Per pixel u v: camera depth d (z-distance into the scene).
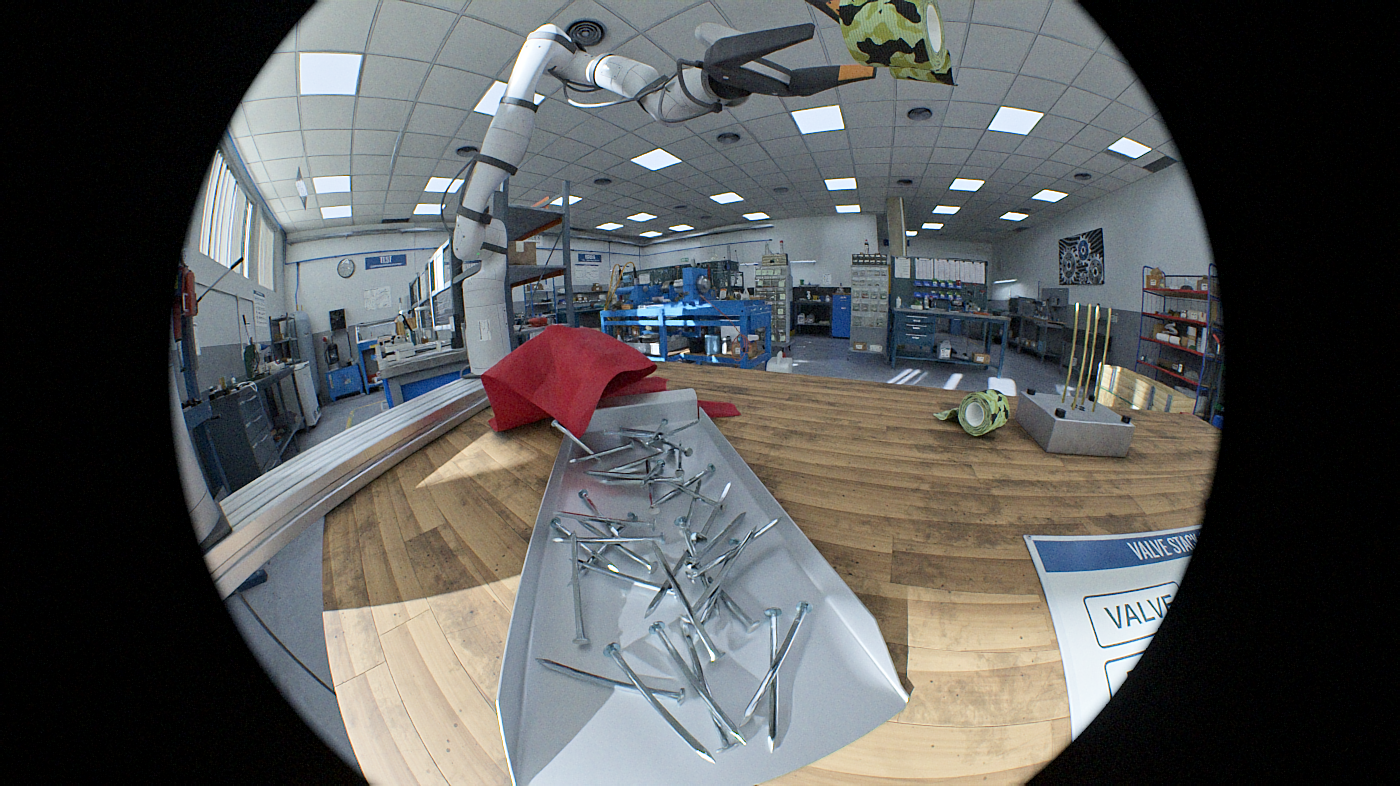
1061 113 0.892
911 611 0.111
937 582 0.124
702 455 0.316
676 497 0.246
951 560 0.135
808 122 2.752
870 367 4.112
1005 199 3.397
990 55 0.848
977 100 1.455
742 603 0.140
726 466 0.292
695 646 0.114
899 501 0.208
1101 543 0.072
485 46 1.116
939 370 3.739
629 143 3.302
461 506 0.211
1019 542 0.123
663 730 0.069
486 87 1.592
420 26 0.630
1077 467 0.161
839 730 0.060
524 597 0.122
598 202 5.606
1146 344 1.131
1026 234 4.480
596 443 0.348
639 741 0.063
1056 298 3.509
